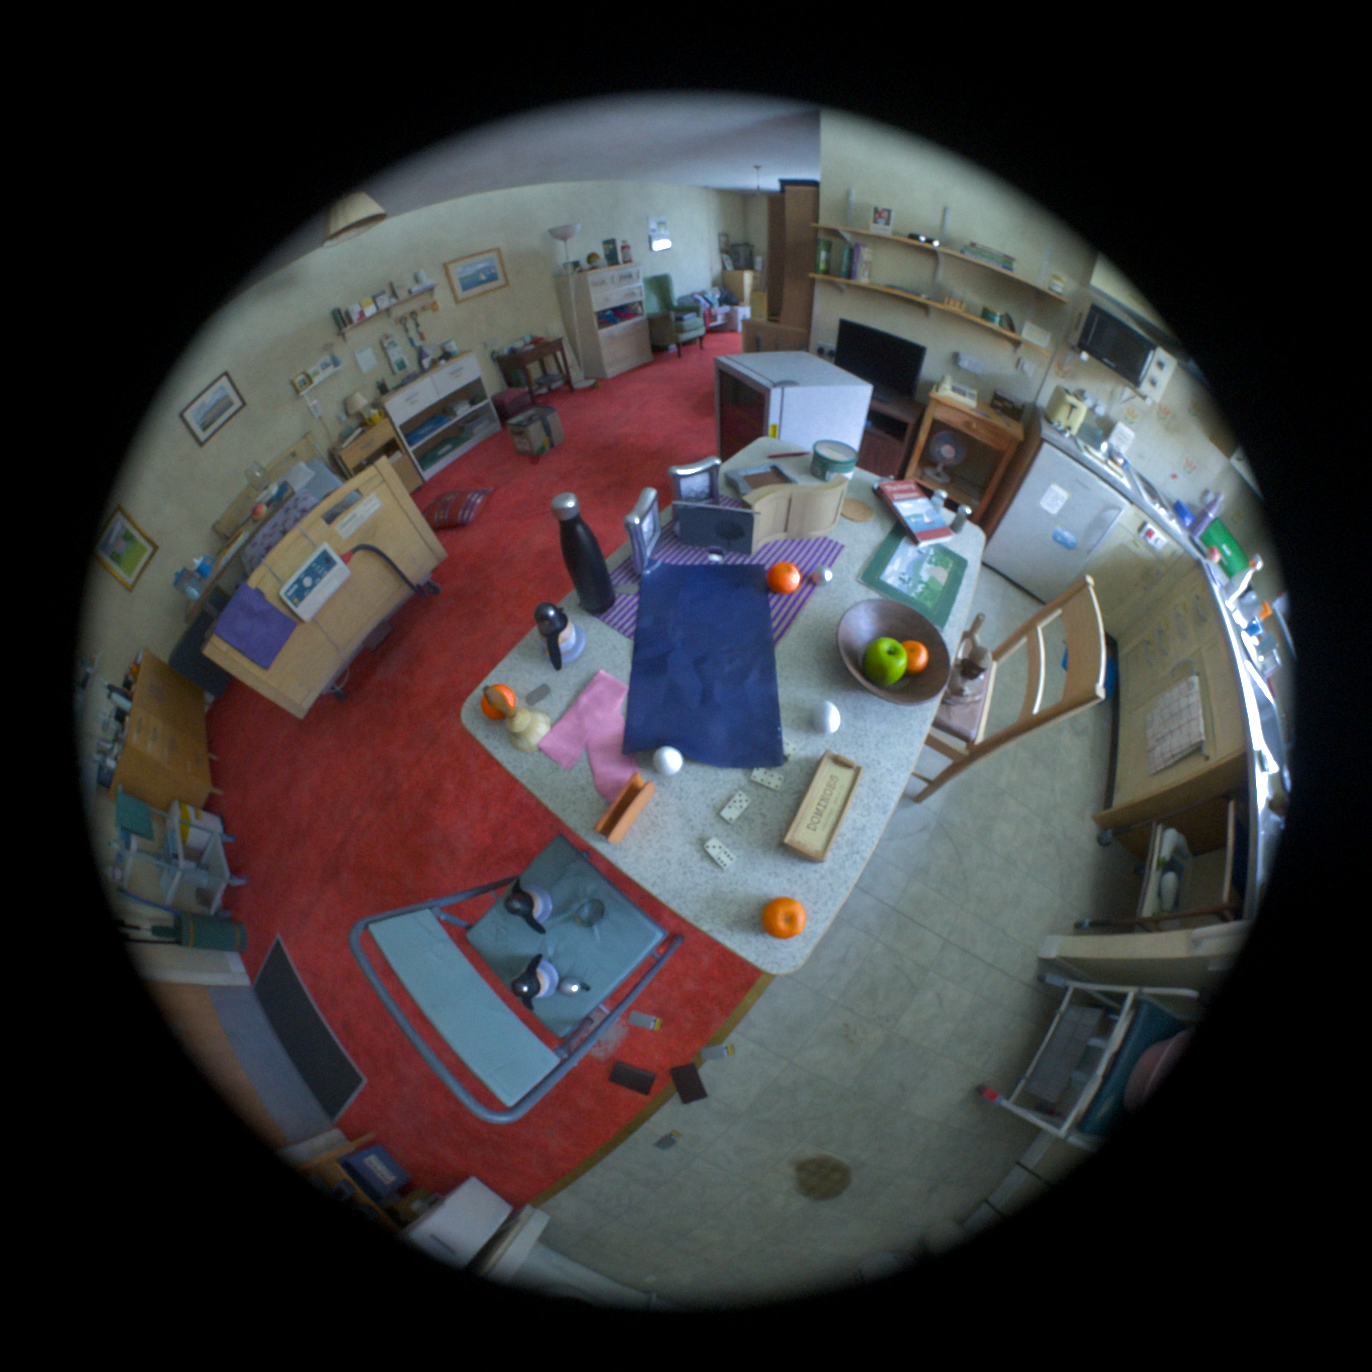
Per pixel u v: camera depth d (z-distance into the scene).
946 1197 0.448
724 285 3.769
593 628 0.751
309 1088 0.685
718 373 1.283
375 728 1.542
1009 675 1.438
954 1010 0.888
